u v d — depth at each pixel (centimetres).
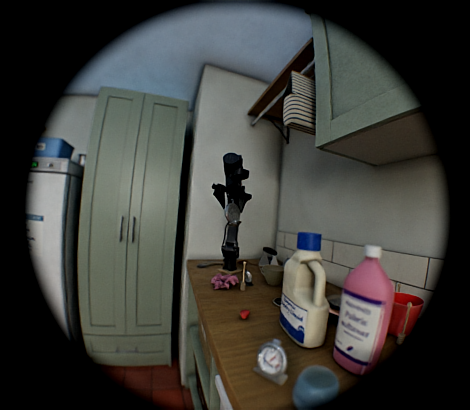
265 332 44.3
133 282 118.1
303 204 108.7
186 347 108.5
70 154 117.3
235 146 123.6
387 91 36.2
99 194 112.1
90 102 148.1
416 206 53.3
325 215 92.0
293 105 61.8
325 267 87.8
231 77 122.6
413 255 52.2
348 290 33.4
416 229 52.8
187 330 108.9
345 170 82.2
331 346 38.8
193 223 114.3
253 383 28.4
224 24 84.9
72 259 107.4
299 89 63.1
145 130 120.7
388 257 60.1
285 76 84.4
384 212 64.0
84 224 108.3
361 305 30.5
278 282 77.9
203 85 116.1
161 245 125.2
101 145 112.0
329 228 88.9
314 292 39.8
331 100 53.0
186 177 178.1
